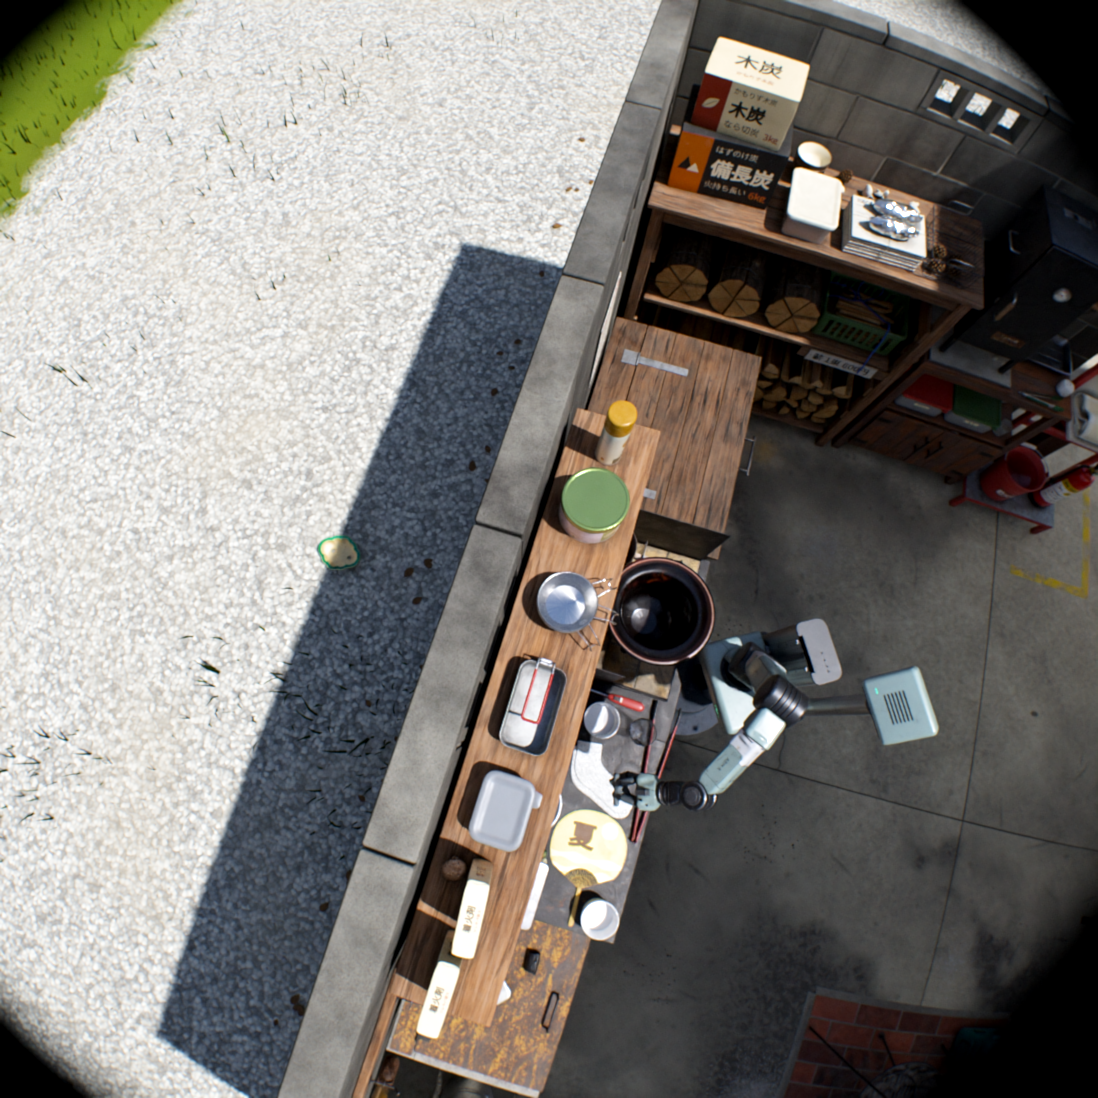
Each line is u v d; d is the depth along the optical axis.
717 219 2.029
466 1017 1.044
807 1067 2.318
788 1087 2.294
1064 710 2.749
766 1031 2.381
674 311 2.788
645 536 2.058
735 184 1.978
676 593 1.850
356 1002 0.916
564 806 1.926
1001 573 2.952
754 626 2.886
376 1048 1.166
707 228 2.095
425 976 1.065
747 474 2.248
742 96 1.698
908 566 2.965
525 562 1.482
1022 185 1.861
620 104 3.869
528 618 1.254
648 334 2.415
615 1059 2.361
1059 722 2.733
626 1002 2.430
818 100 1.895
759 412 3.061
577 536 1.278
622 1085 2.328
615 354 2.389
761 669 1.575
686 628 1.797
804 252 2.047
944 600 2.915
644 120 1.441
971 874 2.546
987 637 2.863
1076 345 2.396
